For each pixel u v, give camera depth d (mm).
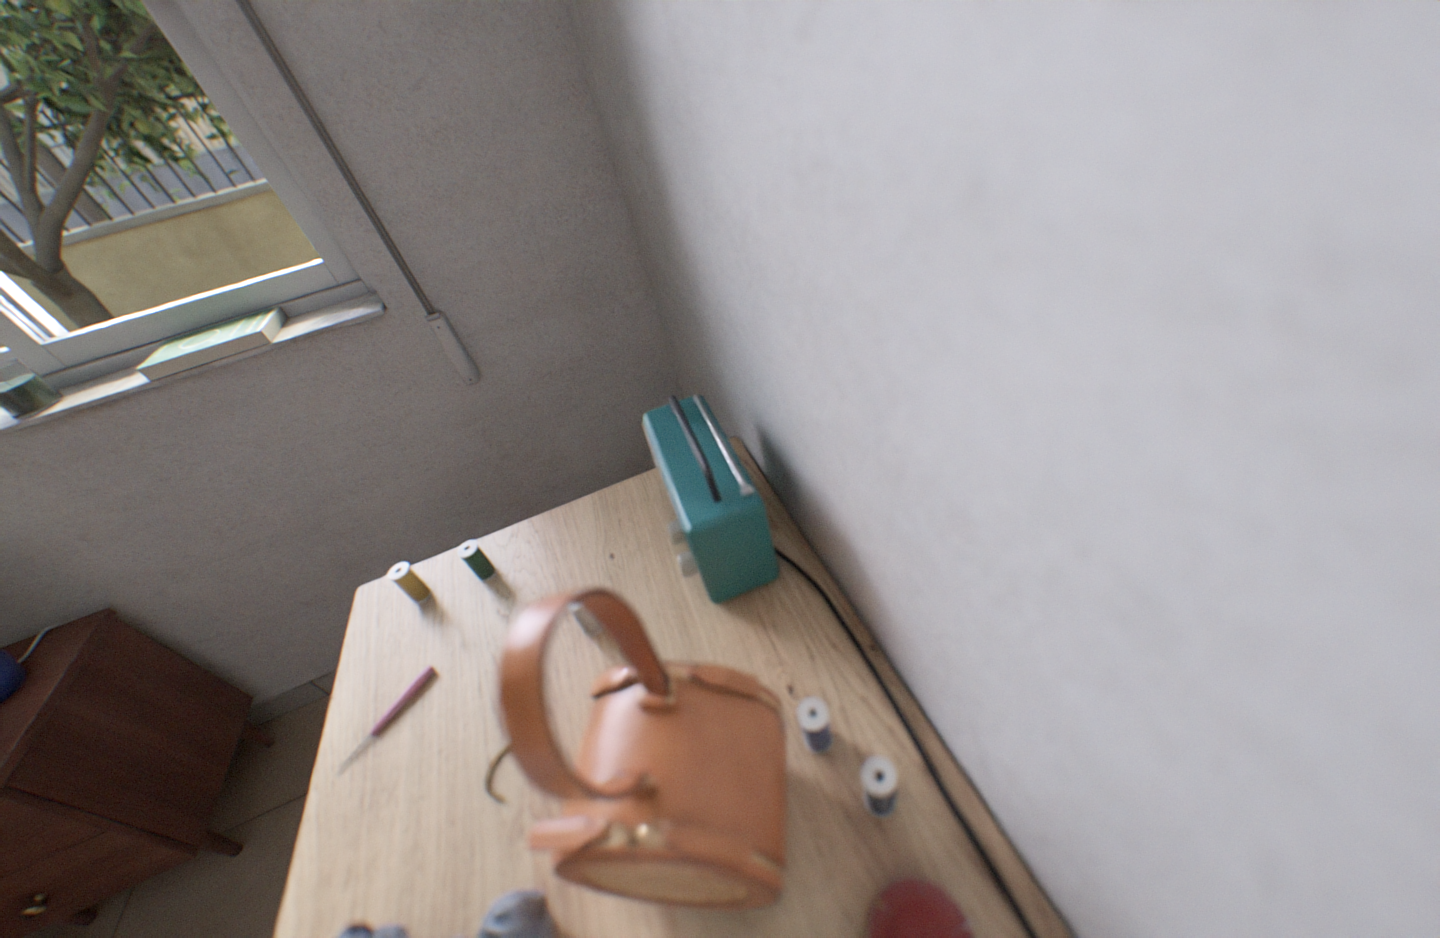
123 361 1013
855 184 283
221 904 1162
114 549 1099
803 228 361
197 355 944
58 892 1022
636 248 1150
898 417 335
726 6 345
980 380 247
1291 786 176
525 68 914
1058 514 232
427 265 1023
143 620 1205
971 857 414
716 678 394
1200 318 148
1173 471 173
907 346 295
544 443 1331
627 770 332
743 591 621
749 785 361
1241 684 179
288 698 1469
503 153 969
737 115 394
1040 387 214
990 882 402
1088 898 339
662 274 985
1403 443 119
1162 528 185
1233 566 166
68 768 961
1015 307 210
